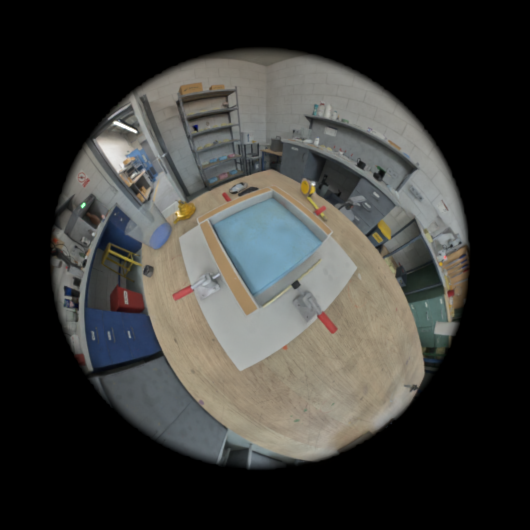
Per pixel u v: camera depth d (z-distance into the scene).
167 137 0.613
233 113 0.799
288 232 0.137
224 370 0.114
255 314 0.144
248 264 0.119
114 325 0.275
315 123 0.697
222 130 1.033
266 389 0.098
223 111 0.636
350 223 0.243
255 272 0.115
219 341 0.125
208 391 0.088
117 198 0.628
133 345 0.350
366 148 0.492
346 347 0.119
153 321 0.138
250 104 0.713
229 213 0.148
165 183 2.469
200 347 0.130
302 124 0.850
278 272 0.115
